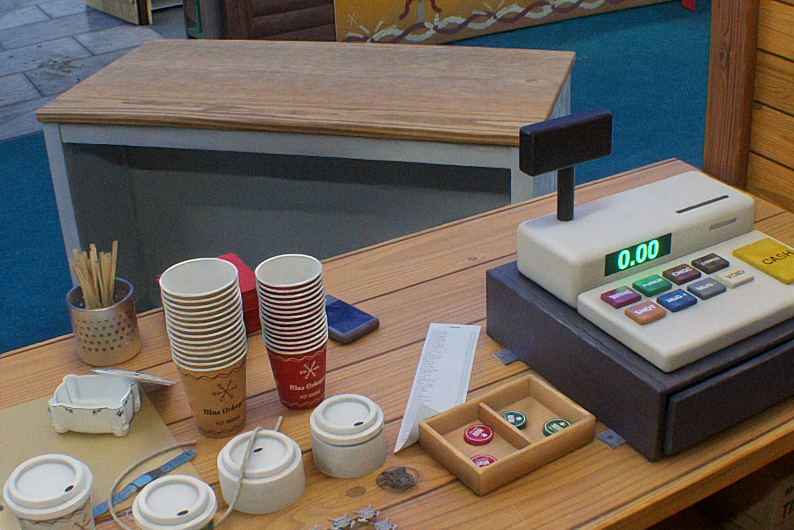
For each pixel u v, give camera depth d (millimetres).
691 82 5339
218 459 1182
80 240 2758
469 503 1163
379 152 2404
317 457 1222
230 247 3004
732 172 1883
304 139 2441
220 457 1185
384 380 1388
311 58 2844
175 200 2984
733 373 1200
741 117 1829
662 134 4706
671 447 1190
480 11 6119
